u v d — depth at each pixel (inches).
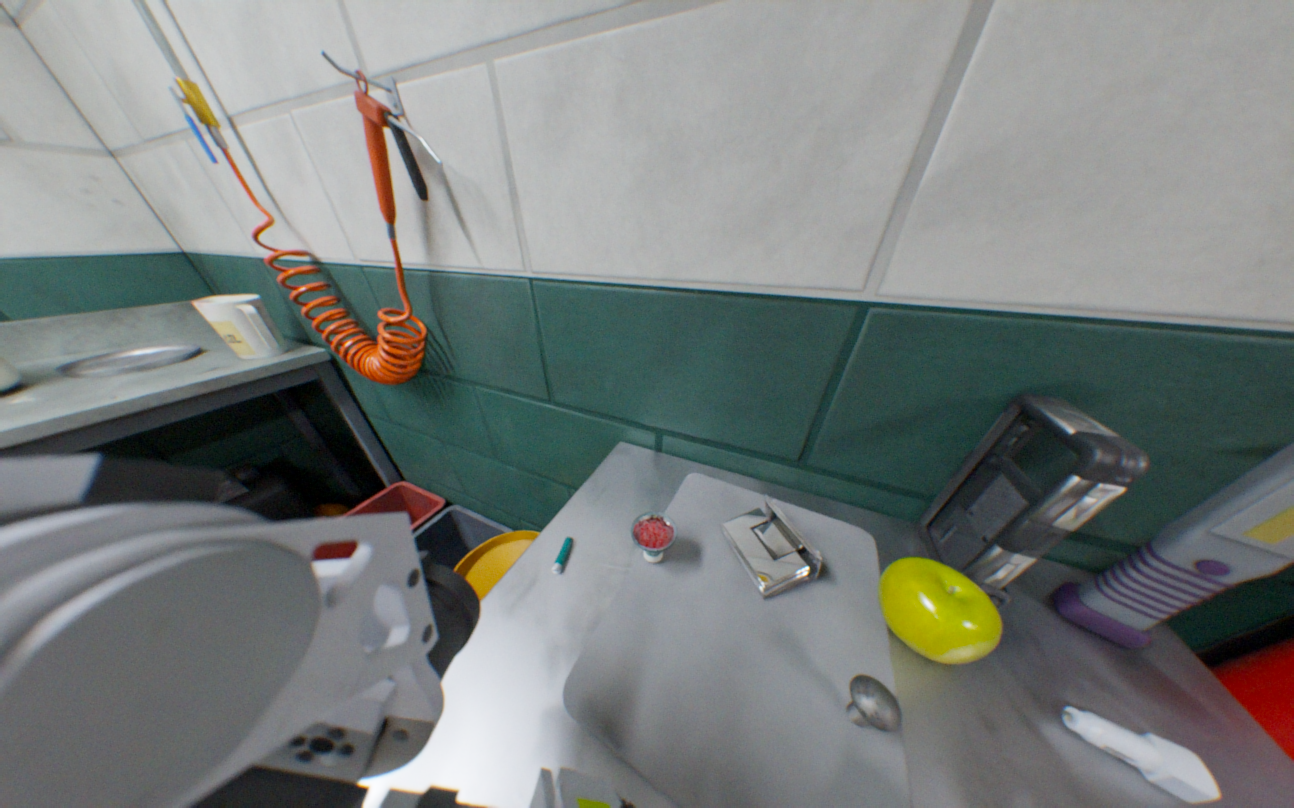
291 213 24.48
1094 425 9.16
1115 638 11.01
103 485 2.14
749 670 10.28
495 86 13.75
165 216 34.04
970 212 9.83
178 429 39.38
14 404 22.78
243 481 35.29
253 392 29.94
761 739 8.89
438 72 14.45
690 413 18.26
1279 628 11.83
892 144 9.80
